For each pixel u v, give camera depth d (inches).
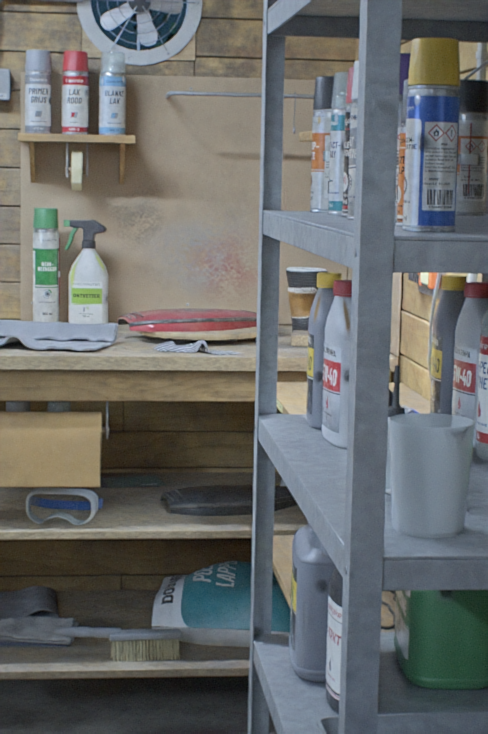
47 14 138.99
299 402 108.95
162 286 143.36
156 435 145.69
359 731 57.42
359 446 55.84
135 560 147.22
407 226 59.75
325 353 80.23
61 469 120.00
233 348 125.13
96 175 141.21
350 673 57.05
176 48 140.52
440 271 55.34
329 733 73.84
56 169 140.72
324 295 84.95
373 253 54.88
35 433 119.54
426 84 58.71
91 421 120.28
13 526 121.92
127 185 141.65
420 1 77.82
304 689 81.60
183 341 128.31
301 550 82.94
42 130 136.36
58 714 129.21
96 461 120.25
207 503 127.10
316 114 83.58
